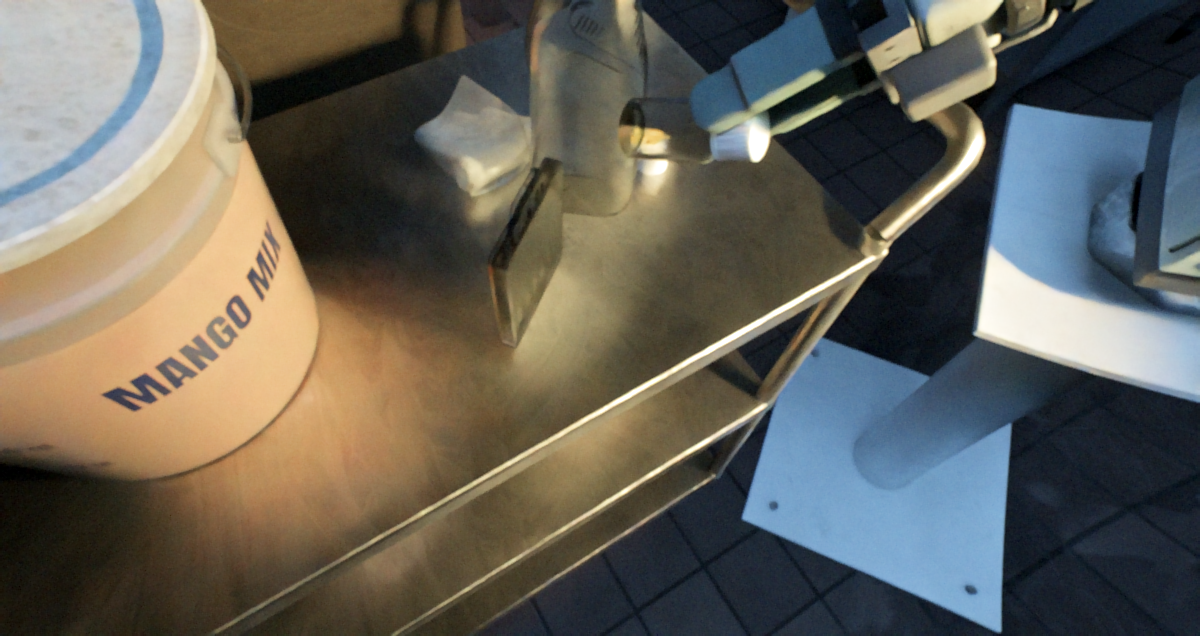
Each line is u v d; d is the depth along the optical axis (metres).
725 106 0.330
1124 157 0.798
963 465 1.349
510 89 0.680
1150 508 1.337
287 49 1.099
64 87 0.301
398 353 0.521
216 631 0.419
